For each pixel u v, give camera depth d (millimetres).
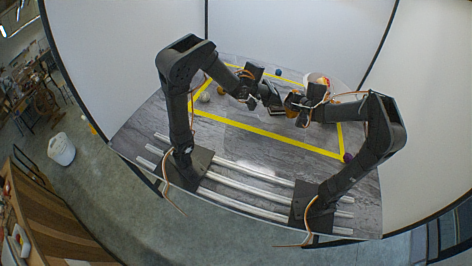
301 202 498
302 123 597
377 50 764
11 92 1416
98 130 536
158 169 551
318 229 439
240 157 647
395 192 439
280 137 730
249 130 743
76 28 292
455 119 171
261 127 761
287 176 603
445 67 205
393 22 546
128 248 899
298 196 523
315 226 447
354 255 922
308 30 920
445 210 134
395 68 585
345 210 502
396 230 326
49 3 139
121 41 521
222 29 1136
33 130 1411
